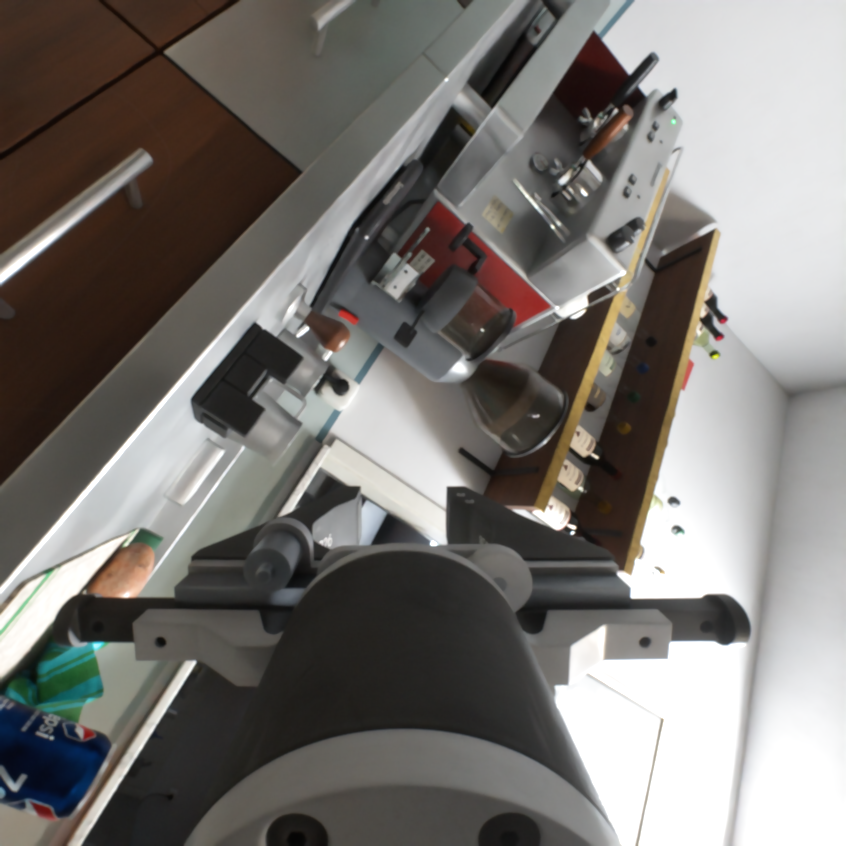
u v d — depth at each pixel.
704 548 1.538
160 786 3.506
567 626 0.097
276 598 0.105
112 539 0.467
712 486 1.629
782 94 1.210
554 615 0.102
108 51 0.338
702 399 1.703
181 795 3.558
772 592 1.640
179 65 0.364
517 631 0.075
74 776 0.321
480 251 0.710
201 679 3.763
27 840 0.641
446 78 0.469
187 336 0.301
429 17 0.515
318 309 0.802
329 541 0.158
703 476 1.613
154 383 0.286
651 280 1.689
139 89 0.344
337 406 0.974
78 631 0.103
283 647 0.069
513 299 0.948
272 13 0.415
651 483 1.122
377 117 0.413
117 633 0.104
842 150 1.248
